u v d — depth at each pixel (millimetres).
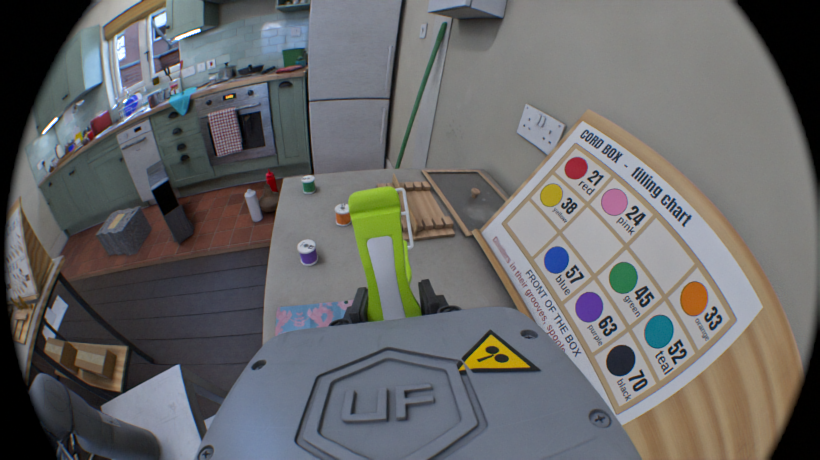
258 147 1564
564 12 305
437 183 643
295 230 457
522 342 63
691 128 178
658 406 172
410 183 586
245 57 1379
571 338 306
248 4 1017
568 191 353
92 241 1028
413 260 445
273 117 1478
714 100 117
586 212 324
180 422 283
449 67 836
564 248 346
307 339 75
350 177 612
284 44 1441
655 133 246
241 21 1108
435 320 81
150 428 236
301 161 1826
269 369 60
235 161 1560
